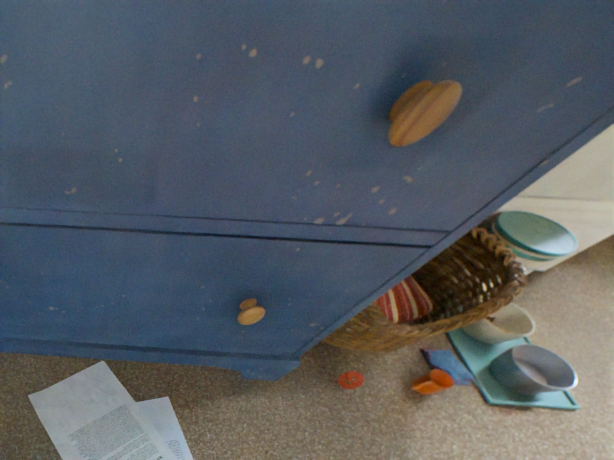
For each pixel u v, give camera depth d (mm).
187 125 257
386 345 636
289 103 240
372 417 596
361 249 351
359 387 626
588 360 660
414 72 219
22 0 202
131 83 236
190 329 511
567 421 595
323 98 235
